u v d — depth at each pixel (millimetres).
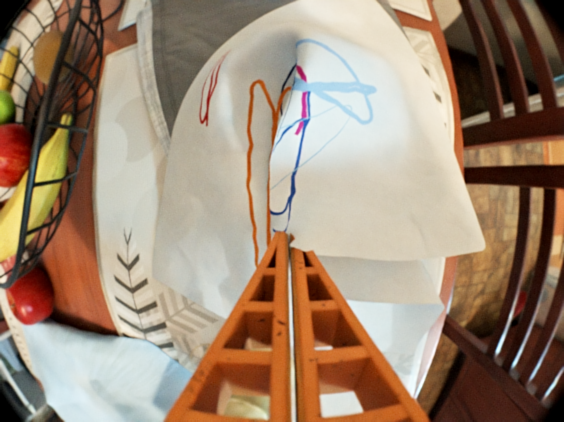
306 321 53
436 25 130
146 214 161
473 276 884
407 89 123
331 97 93
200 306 168
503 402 450
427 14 126
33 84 157
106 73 149
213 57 134
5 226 89
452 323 422
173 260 156
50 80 63
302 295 62
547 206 195
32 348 210
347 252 87
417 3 125
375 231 97
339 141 110
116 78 149
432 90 136
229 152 113
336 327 59
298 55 83
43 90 148
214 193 123
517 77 169
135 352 175
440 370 957
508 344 687
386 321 135
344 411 175
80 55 138
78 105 157
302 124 97
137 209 161
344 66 88
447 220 108
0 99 96
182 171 140
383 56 122
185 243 148
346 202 106
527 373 170
